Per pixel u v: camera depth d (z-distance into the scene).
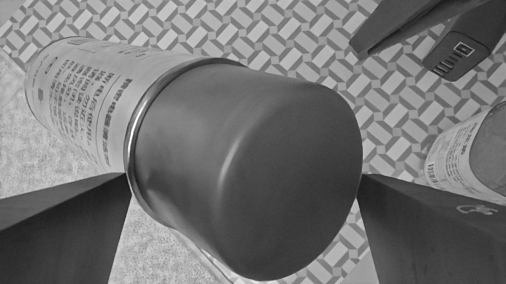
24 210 0.076
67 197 0.088
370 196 0.120
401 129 0.416
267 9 0.452
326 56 0.436
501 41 0.413
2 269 0.063
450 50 0.356
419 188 0.102
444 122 0.411
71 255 0.088
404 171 0.411
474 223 0.068
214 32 0.458
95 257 0.102
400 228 0.097
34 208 0.077
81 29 0.482
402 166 0.412
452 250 0.073
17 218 0.070
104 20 0.479
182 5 0.467
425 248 0.084
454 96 0.413
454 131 0.336
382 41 0.136
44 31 0.489
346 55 0.433
